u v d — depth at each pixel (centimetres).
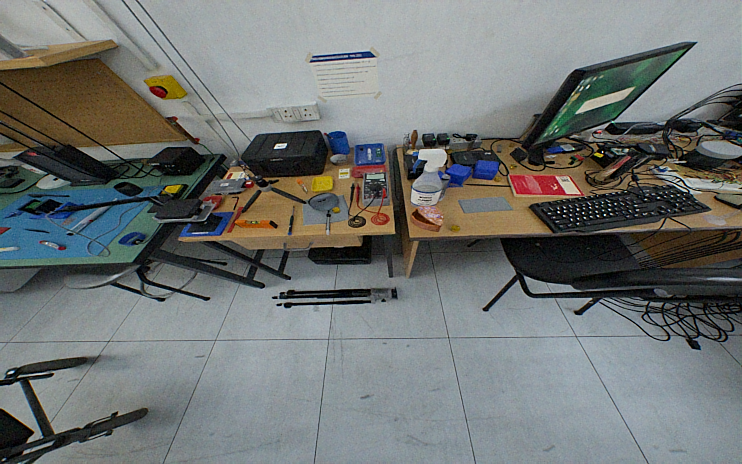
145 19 56.4
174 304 125.1
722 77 71.4
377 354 101.8
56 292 135.6
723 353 93.3
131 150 97.4
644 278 43.3
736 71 69.8
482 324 107.2
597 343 98.8
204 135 90.3
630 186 67.0
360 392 92.9
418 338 105.0
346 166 86.2
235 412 91.3
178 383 99.5
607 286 49.1
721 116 81.5
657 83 73.0
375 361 100.0
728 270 40.1
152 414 92.7
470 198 69.7
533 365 95.0
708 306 102.9
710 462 74.1
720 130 81.0
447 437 82.3
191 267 82.0
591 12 56.1
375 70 68.2
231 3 53.8
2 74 66.9
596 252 83.1
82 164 75.1
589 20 57.6
